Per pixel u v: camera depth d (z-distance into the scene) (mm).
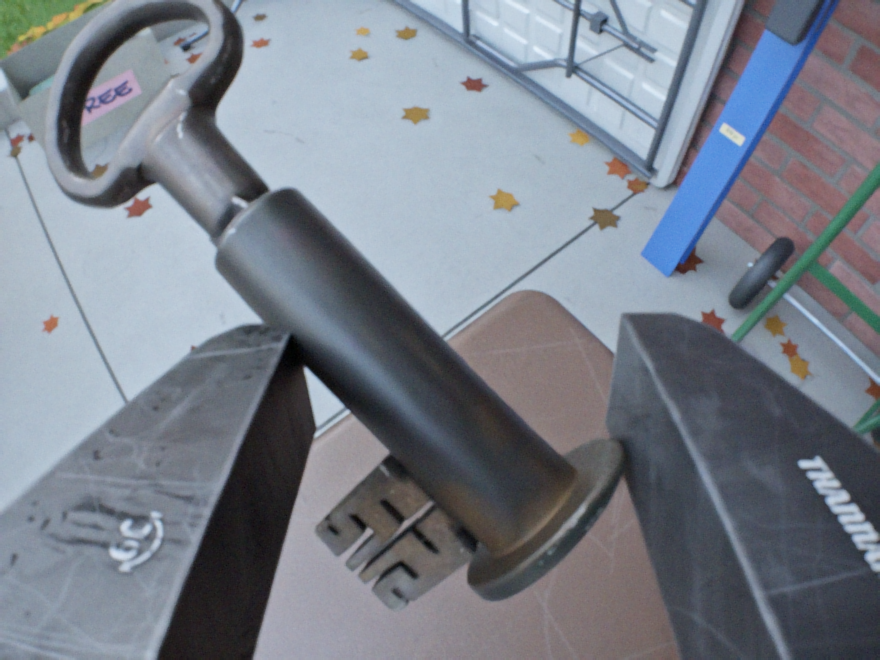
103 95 1450
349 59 1703
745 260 1323
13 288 1277
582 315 1243
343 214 1384
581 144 1507
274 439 85
